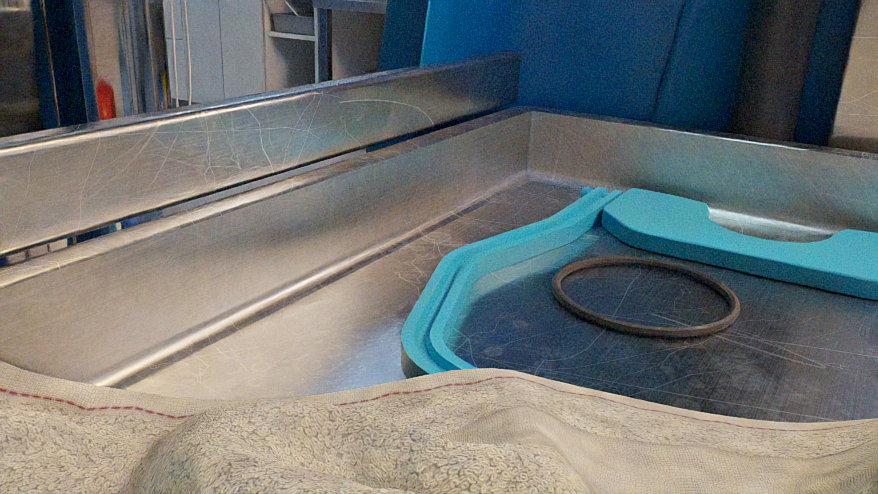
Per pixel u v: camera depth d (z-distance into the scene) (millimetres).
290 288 285
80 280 209
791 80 386
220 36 3438
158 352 237
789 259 318
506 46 453
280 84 3471
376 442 151
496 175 419
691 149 401
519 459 141
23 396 191
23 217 206
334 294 289
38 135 209
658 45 431
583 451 177
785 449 192
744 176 391
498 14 443
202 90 3590
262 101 274
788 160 379
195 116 249
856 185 366
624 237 353
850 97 387
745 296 303
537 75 460
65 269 204
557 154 441
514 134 427
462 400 203
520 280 309
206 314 253
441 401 204
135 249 222
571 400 205
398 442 149
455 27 426
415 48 436
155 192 242
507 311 281
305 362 241
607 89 449
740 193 395
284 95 284
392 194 334
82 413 195
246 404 160
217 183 263
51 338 205
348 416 158
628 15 430
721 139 392
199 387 225
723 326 272
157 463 157
